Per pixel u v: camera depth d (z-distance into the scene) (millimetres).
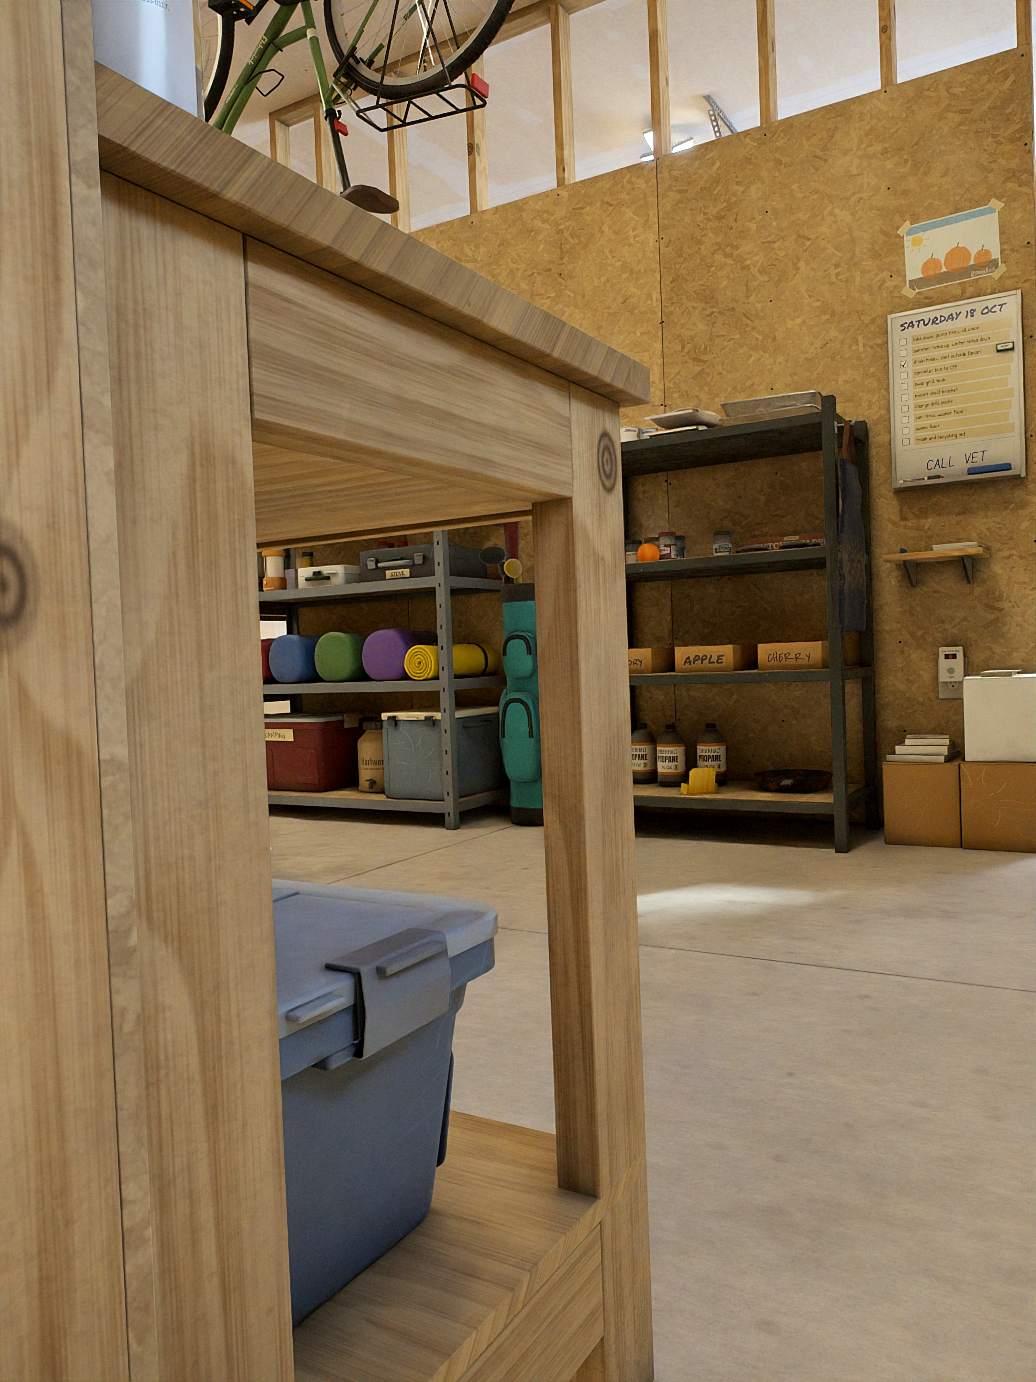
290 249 512
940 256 3276
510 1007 1815
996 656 3242
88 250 371
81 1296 358
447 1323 649
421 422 610
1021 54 3136
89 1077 363
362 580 3942
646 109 4812
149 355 440
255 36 4140
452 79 2777
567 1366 740
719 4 4050
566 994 798
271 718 4232
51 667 353
